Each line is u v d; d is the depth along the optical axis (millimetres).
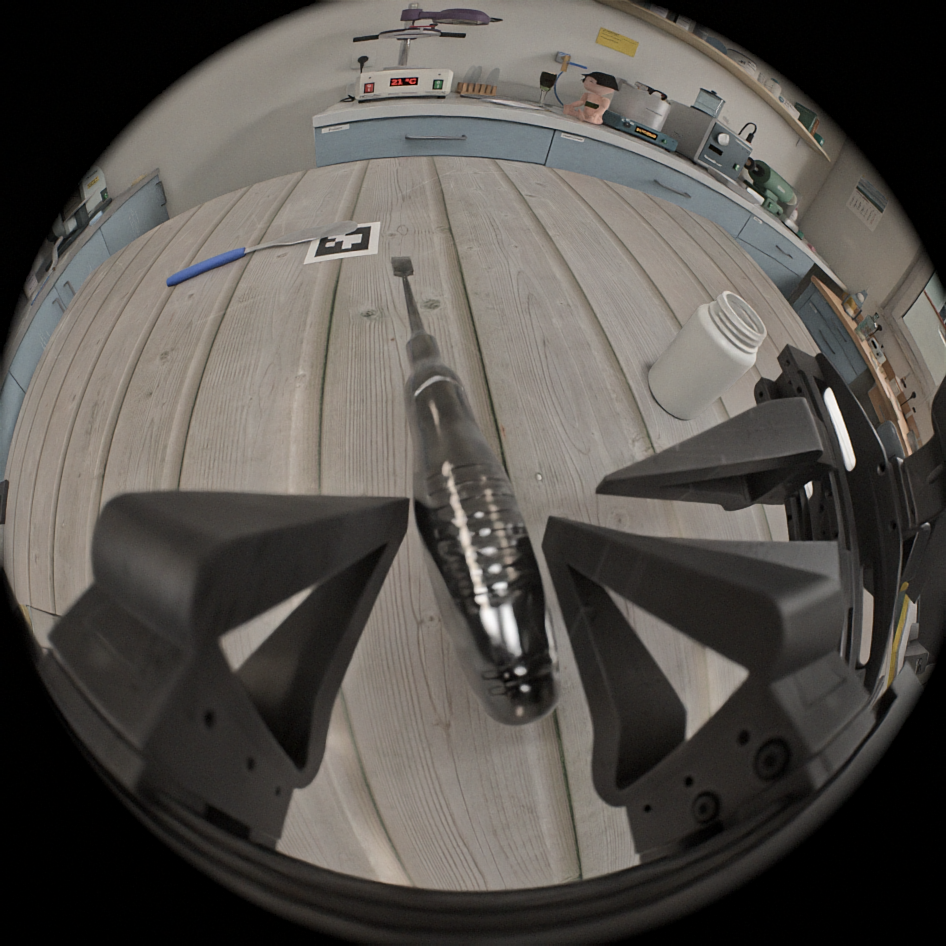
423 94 464
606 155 581
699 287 301
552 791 112
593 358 217
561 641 146
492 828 99
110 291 196
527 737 125
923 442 570
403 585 147
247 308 197
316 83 464
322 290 211
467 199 295
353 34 282
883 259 504
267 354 183
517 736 125
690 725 131
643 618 155
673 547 55
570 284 249
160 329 181
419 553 154
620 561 58
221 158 583
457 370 196
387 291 217
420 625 141
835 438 80
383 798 101
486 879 79
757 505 195
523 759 120
